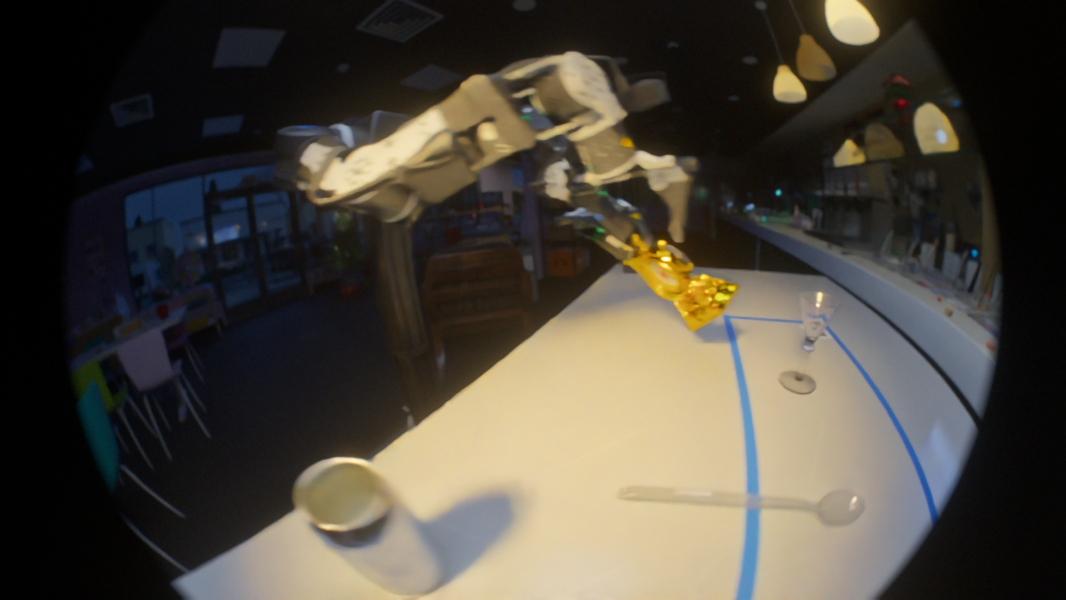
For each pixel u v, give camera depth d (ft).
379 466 0.821
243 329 9.235
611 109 0.779
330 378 5.914
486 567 0.484
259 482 2.482
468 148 0.803
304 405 4.746
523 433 1.014
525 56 8.969
